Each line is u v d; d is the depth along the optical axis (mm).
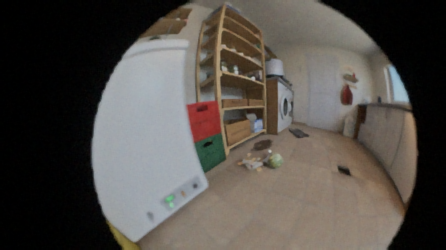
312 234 252
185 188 362
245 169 712
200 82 764
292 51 1357
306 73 1541
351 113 1310
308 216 339
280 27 653
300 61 1433
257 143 1162
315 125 2029
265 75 1159
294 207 401
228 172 683
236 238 279
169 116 245
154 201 211
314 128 1981
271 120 1384
